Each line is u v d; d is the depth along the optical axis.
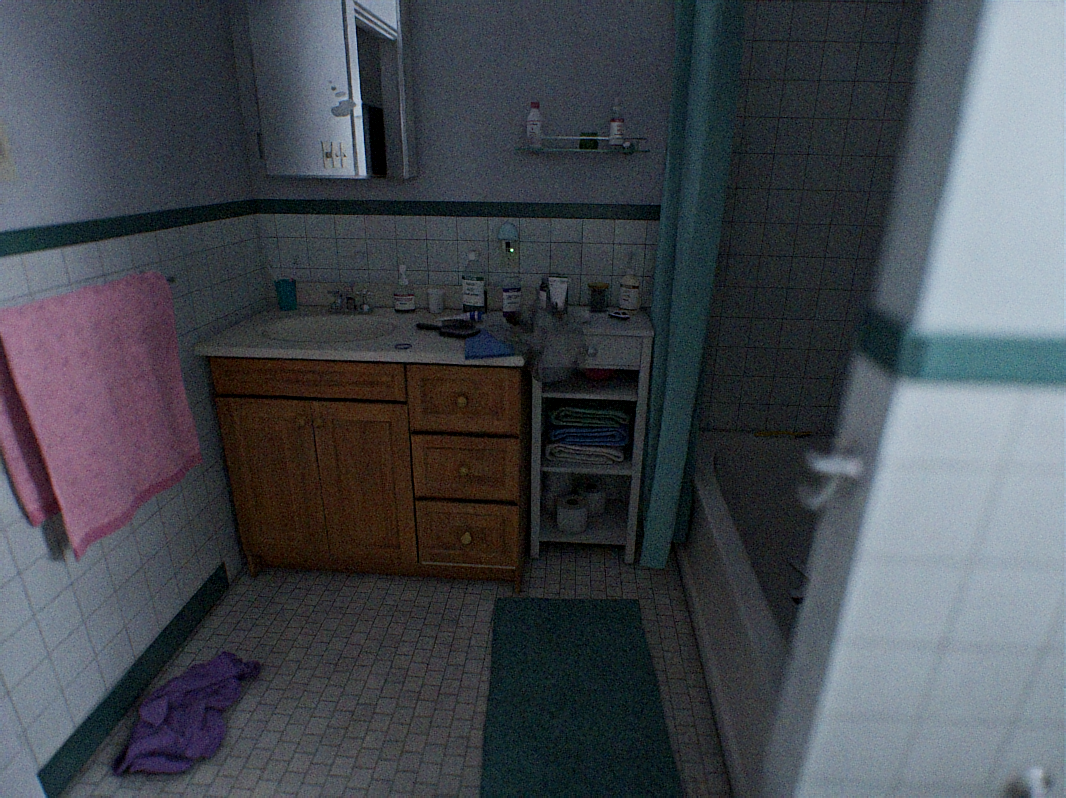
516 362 1.699
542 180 2.051
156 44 1.604
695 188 1.623
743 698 1.395
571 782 1.406
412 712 1.592
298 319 2.070
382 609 1.958
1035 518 0.590
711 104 1.521
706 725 1.564
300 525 1.983
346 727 1.545
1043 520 0.590
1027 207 0.499
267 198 2.134
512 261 2.141
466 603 1.992
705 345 1.844
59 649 1.353
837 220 2.022
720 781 1.419
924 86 0.539
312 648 1.795
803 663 0.749
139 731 1.463
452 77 1.957
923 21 1.802
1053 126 0.476
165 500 1.712
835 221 2.024
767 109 1.919
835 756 0.719
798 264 2.082
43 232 1.271
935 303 0.532
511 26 1.893
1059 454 0.565
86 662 1.434
